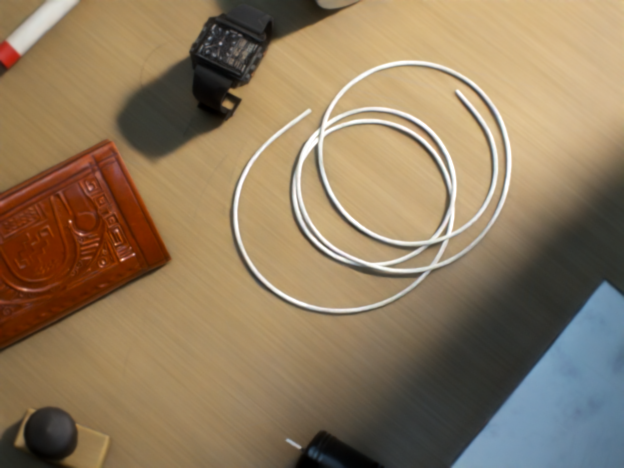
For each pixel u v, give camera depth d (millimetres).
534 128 1021
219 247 1002
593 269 995
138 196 965
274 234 1004
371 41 1039
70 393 978
